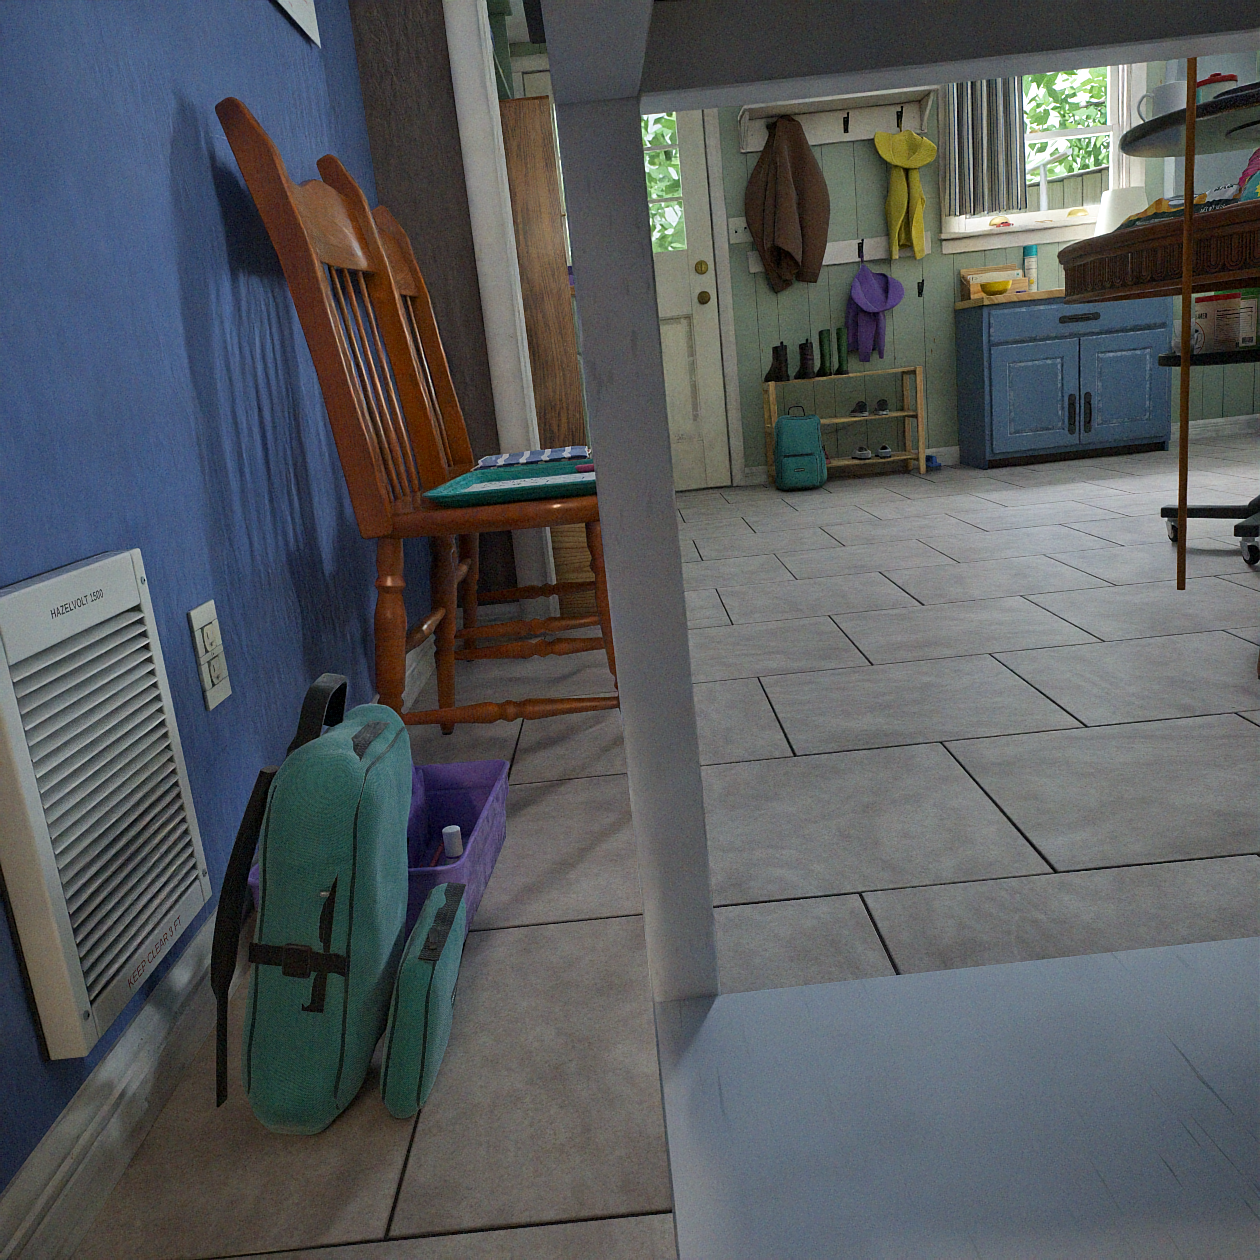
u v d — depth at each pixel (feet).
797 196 16.725
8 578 2.834
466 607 8.116
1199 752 5.144
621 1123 3.012
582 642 6.333
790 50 1.815
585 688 7.250
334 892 2.859
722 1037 2.071
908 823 4.701
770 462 17.753
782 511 14.583
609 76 1.679
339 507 6.129
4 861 2.646
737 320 17.411
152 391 3.825
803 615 8.651
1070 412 16.420
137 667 3.304
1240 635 6.913
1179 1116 1.749
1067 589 8.598
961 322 17.140
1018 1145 1.721
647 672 2.053
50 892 2.682
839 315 17.419
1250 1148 1.669
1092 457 16.886
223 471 4.418
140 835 3.198
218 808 4.023
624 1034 3.414
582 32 1.452
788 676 7.038
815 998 2.165
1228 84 9.338
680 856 2.143
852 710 6.246
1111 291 6.141
